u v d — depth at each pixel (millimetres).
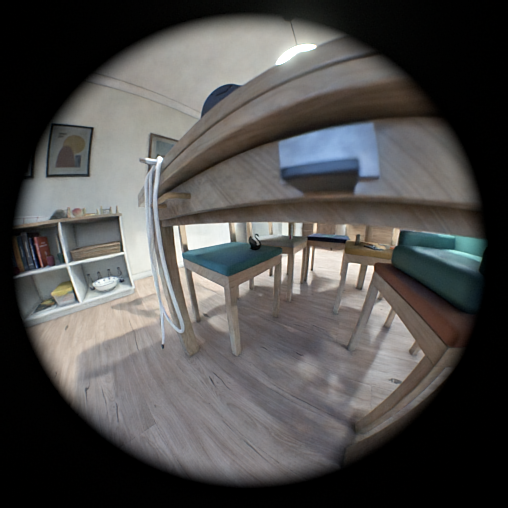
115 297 910
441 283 142
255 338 658
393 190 57
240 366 491
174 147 156
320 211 116
